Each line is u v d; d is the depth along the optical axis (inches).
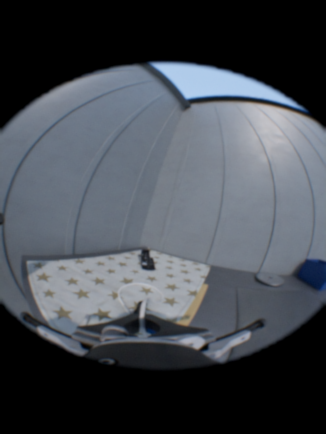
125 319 2.33
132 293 7.99
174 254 24.66
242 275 14.23
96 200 17.26
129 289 8.59
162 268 15.77
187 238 24.04
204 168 24.96
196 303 7.29
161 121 24.49
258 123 16.68
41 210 9.67
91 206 16.67
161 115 23.26
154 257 20.68
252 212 18.52
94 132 11.86
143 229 30.03
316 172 8.75
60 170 10.58
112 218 20.97
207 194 23.69
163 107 22.07
